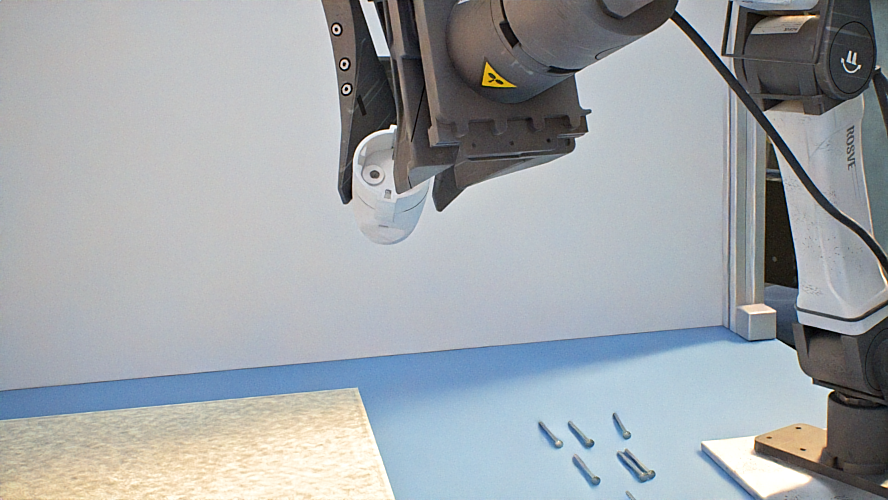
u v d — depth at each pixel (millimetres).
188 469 1191
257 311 1509
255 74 1454
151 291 1482
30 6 1396
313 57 1461
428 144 585
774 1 925
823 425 1247
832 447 1095
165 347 1498
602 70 1525
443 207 693
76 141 1433
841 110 966
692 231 1587
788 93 981
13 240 1443
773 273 3065
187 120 1450
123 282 1474
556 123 595
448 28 569
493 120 575
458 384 1425
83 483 1168
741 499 1079
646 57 1532
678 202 1576
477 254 1544
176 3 1423
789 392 1349
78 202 1447
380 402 1374
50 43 1407
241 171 1473
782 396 1338
